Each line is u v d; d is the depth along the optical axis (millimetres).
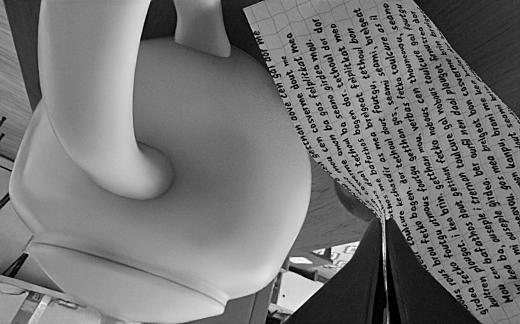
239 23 145
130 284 100
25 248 222
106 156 66
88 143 63
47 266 108
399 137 107
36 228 111
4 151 2575
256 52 157
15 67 1517
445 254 105
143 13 56
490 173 104
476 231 104
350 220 295
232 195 102
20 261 2370
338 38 101
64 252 99
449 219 106
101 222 94
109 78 55
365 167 105
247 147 106
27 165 102
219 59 122
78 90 55
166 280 102
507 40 122
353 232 317
